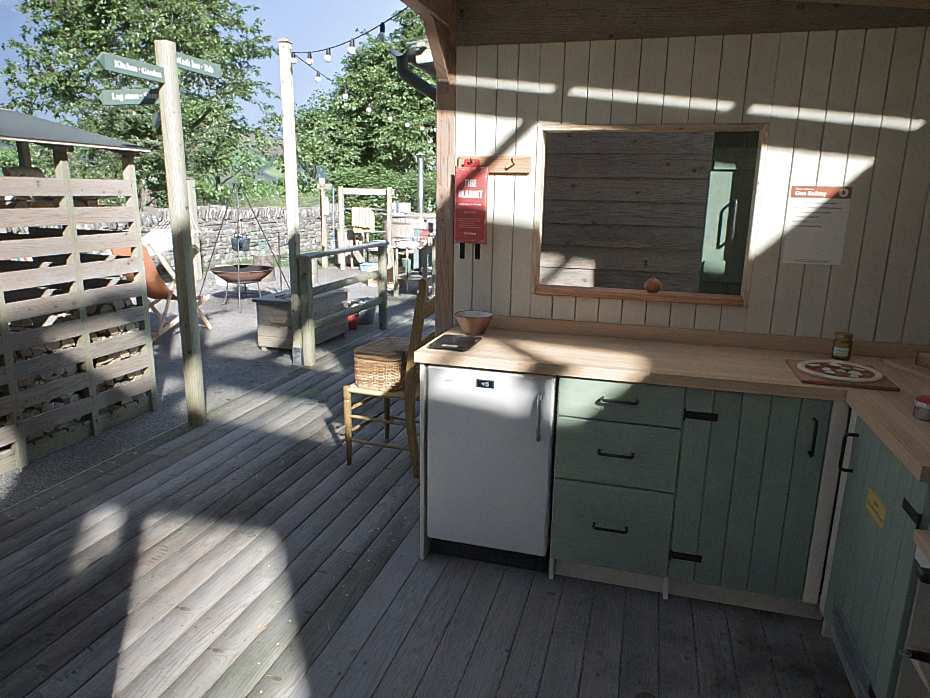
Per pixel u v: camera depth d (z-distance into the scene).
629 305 2.747
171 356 5.828
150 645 2.155
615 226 3.452
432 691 1.977
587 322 2.796
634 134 3.325
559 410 2.379
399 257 13.839
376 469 3.548
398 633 2.234
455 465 2.546
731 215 2.660
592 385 2.324
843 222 2.459
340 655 2.123
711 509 2.305
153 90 3.714
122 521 2.948
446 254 2.919
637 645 2.196
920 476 1.502
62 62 27.053
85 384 3.832
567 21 2.569
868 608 1.804
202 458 3.648
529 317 2.875
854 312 2.518
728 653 2.166
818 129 2.415
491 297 2.917
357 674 2.041
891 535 1.688
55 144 3.546
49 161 15.058
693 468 2.290
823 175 2.444
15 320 3.374
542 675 2.055
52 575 2.531
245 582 2.510
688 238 3.361
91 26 28.686
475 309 2.939
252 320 7.479
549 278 3.606
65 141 3.465
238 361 5.702
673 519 2.372
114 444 3.824
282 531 2.887
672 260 3.407
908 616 1.582
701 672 2.077
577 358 2.414
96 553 2.688
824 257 2.503
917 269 2.428
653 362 2.377
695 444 2.270
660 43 2.496
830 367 2.271
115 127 14.877
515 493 2.502
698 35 2.455
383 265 6.940
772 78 2.420
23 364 3.437
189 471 3.479
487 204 2.818
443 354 2.436
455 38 2.702
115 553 2.690
